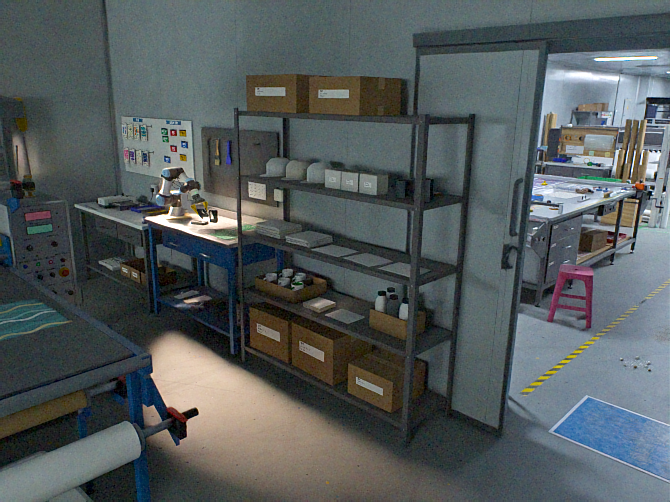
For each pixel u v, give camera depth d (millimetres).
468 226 3062
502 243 2938
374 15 3306
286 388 3677
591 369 4020
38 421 2086
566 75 13812
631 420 3367
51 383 1876
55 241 3157
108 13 5540
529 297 5499
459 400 3327
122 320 4749
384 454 3007
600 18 2401
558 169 9404
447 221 3151
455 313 3175
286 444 3079
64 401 2151
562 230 5250
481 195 2972
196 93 4736
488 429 3217
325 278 4035
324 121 3752
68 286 3263
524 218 2824
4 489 1602
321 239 3538
